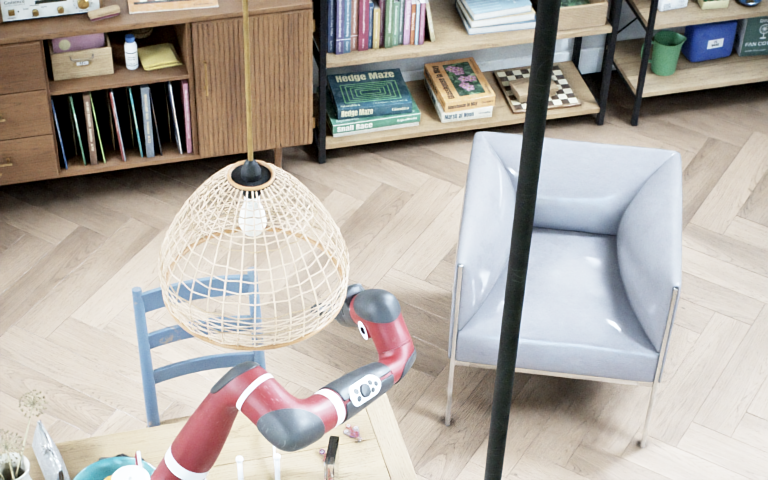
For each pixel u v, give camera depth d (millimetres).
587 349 5148
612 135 6642
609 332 5142
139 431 4386
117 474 3444
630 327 5159
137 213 6204
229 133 6103
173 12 5740
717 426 5500
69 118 6214
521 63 6818
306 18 5836
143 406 5488
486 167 5305
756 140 6646
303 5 5809
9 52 5623
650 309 5044
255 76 5955
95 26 5664
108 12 5685
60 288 5892
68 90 5820
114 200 6255
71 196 6264
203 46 5812
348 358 5680
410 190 6351
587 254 5347
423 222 6215
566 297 5200
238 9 5766
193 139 6108
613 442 5434
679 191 5227
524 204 1019
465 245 5011
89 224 6150
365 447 4369
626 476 5328
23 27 5647
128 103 6077
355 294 3851
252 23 5794
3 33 5617
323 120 6305
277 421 3484
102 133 6238
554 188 5370
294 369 5634
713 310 5910
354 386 3630
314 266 6017
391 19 6117
